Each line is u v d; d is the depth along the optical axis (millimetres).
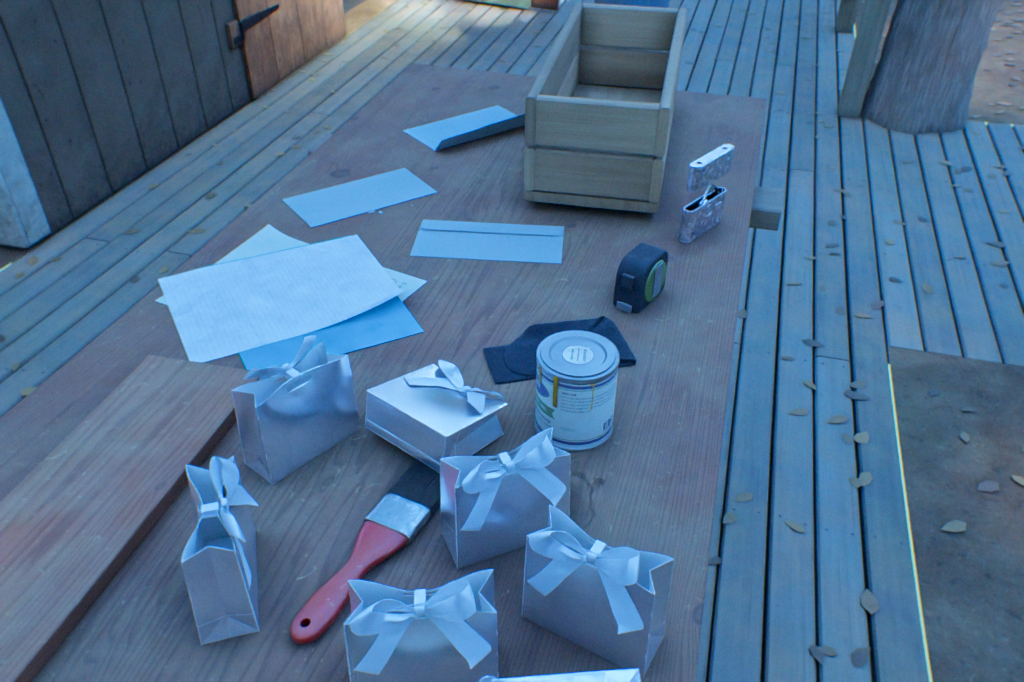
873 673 1624
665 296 1176
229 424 949
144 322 1114
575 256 1261
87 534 809
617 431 954
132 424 930
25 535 809
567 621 730
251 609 731
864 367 2330
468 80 1848
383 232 1313
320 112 3743
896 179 3274
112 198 3065
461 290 1184
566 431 912
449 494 788
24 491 852
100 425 928
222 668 720
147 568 801
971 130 3621
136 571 799
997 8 3394
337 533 834
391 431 908
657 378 1031
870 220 2996
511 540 809
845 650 1636
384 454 921
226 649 734
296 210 1362
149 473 871
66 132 2846
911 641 1655
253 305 1143
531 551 710
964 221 3000
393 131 1624
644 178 1309
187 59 3370
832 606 1713
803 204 3092
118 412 945
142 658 728
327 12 4329
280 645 737
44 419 964
